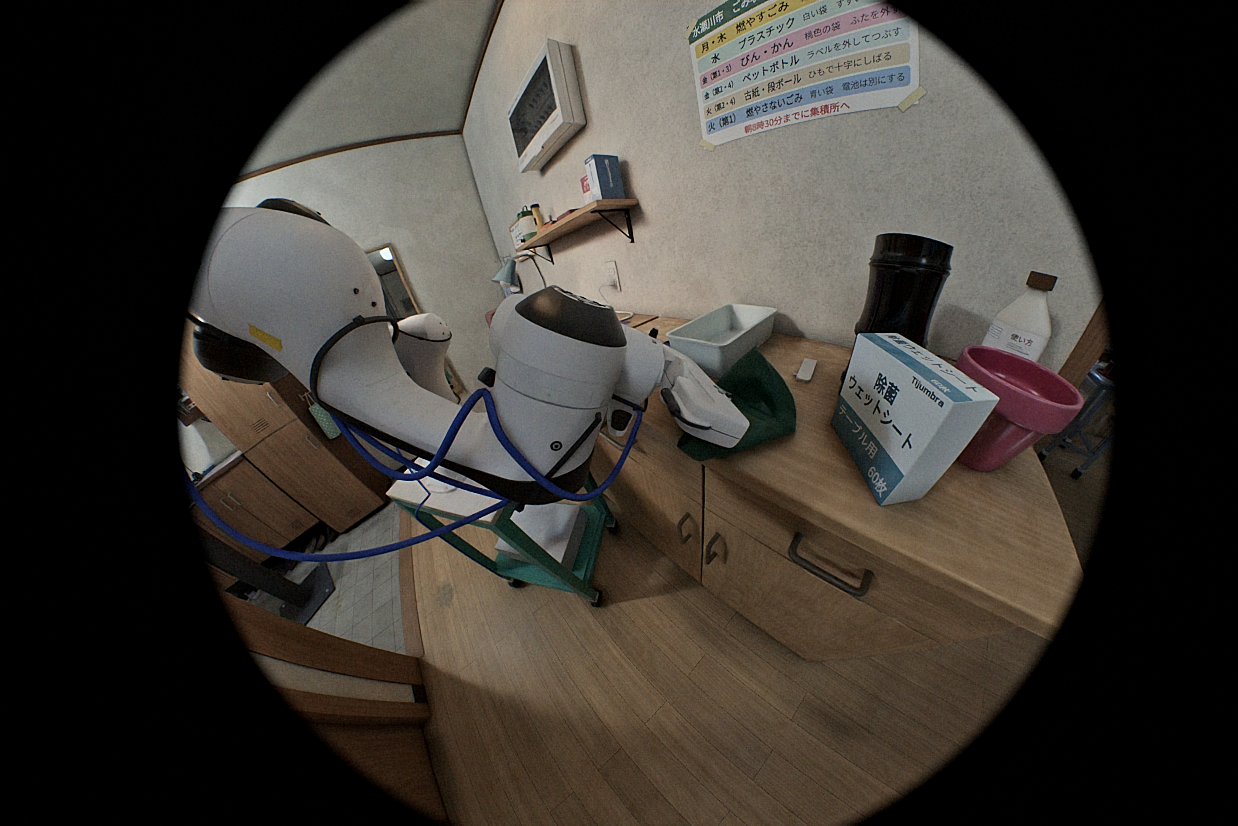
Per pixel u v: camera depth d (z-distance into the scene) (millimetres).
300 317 81
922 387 144
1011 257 179
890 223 301
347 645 405
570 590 751
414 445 147
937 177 206
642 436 490
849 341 475
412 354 395
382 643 650
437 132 1057
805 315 524
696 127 423
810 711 433
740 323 627
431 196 1260
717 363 427
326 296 92
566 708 542
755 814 243
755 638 665
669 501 575
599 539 918
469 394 2043
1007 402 128
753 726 442
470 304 1801
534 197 1020
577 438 169
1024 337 154
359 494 1233
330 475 1064
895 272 198
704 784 332
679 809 283
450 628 759
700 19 243
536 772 367
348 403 117
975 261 225
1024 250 159
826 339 514
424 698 498
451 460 160
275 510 783
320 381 102
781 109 299
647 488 639
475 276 1746
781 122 316
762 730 426
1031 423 111
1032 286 133
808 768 307
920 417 147
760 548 387
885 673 439
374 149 848
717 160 448
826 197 354
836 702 429
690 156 480
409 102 696
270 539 749
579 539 891
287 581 667
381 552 125
